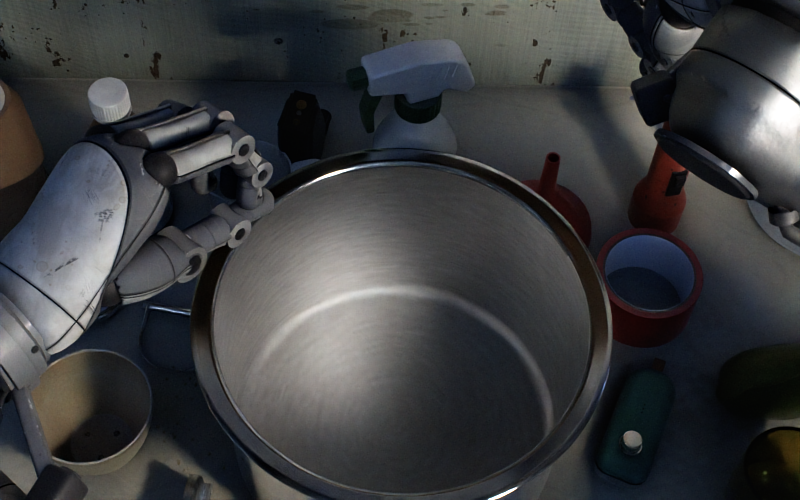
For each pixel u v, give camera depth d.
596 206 1.192
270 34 1.203
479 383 1.083
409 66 0.967
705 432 1.067
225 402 0.868
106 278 0.621
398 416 1.063
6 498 0.574
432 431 1.057
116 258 0.620
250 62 1.235
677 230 1.181
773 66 0.503
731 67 0.508
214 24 1.191
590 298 0.926
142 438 0.979
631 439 1.018
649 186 1.138
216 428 1.052
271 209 0.709
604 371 0.893
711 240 1.176
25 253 0.622
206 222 0.683
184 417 1.056
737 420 1.075
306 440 1.048
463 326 1.114
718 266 1.160
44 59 1.228
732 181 0.516
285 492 0.909
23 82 1.248
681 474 1.045
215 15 1.181
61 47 1.214
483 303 1.110
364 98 1.000
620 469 1.019
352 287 1.122
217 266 0.929
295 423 1.056
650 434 1.033
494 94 1.264
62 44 1.211
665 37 0.667
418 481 1.032
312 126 1.087
